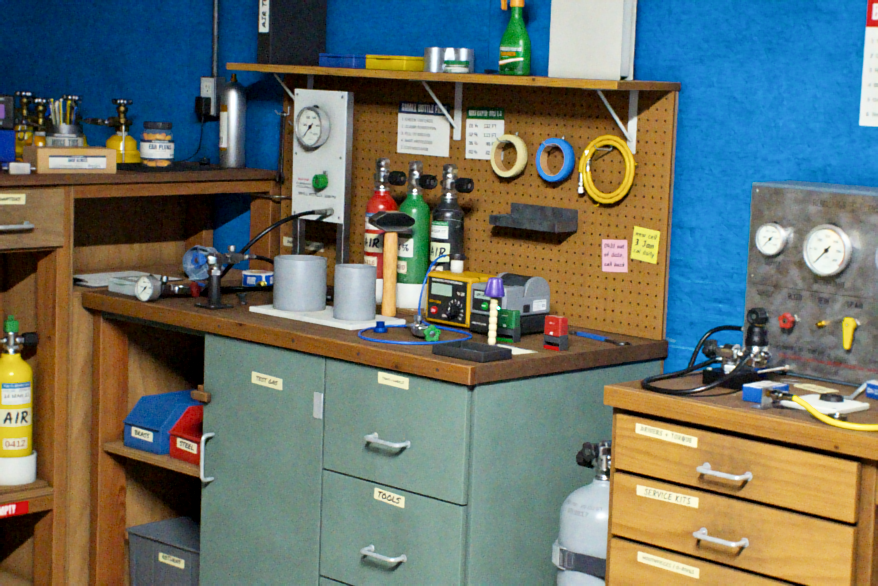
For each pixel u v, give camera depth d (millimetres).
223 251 5621
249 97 5491
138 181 5032
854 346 3905
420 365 4095
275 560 4506
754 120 4263
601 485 4043
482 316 4442
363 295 4513
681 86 4399
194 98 5669
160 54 5770
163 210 5608
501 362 4062
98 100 6009
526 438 4162
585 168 4549
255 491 4542
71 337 4961
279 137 5410
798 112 4181
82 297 4964
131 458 5146
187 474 5289
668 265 4451
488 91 4790
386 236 4667
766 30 4226
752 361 3816
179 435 4826
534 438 4182
